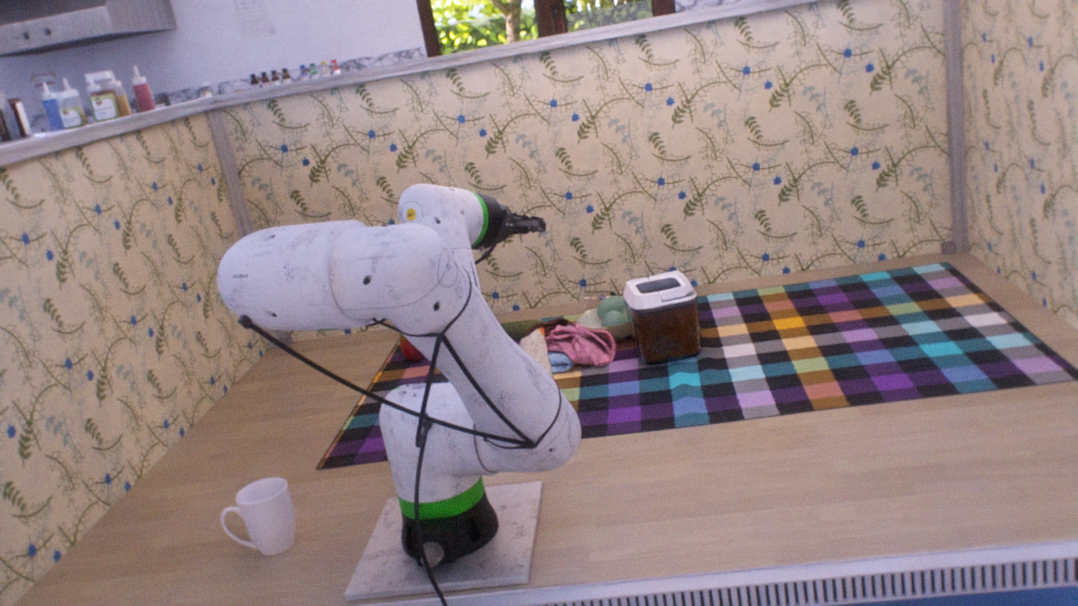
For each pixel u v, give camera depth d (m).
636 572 1.311
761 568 1.274
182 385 2.144
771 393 1.785
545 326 2.261
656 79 2.349
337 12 5.207
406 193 1.490
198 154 2.379
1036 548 1.218
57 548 1.653
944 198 2.374
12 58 5.500
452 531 1.375
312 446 1.928
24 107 5.585
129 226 2.019
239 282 1.057
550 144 2.423
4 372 1.582
